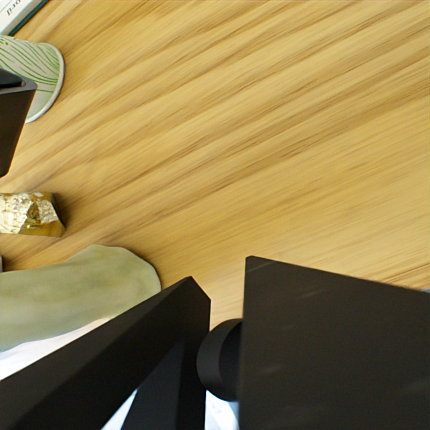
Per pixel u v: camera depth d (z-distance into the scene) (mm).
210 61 203
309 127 181
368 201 170
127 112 230
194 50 208
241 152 197
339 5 170
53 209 241
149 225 224
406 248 163
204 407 65
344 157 174
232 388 62
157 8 219
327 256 179
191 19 208
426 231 159
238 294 201
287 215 187
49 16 265
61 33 258
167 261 220
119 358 52
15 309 145
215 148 204
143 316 63
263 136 192
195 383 66
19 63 226
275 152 189
